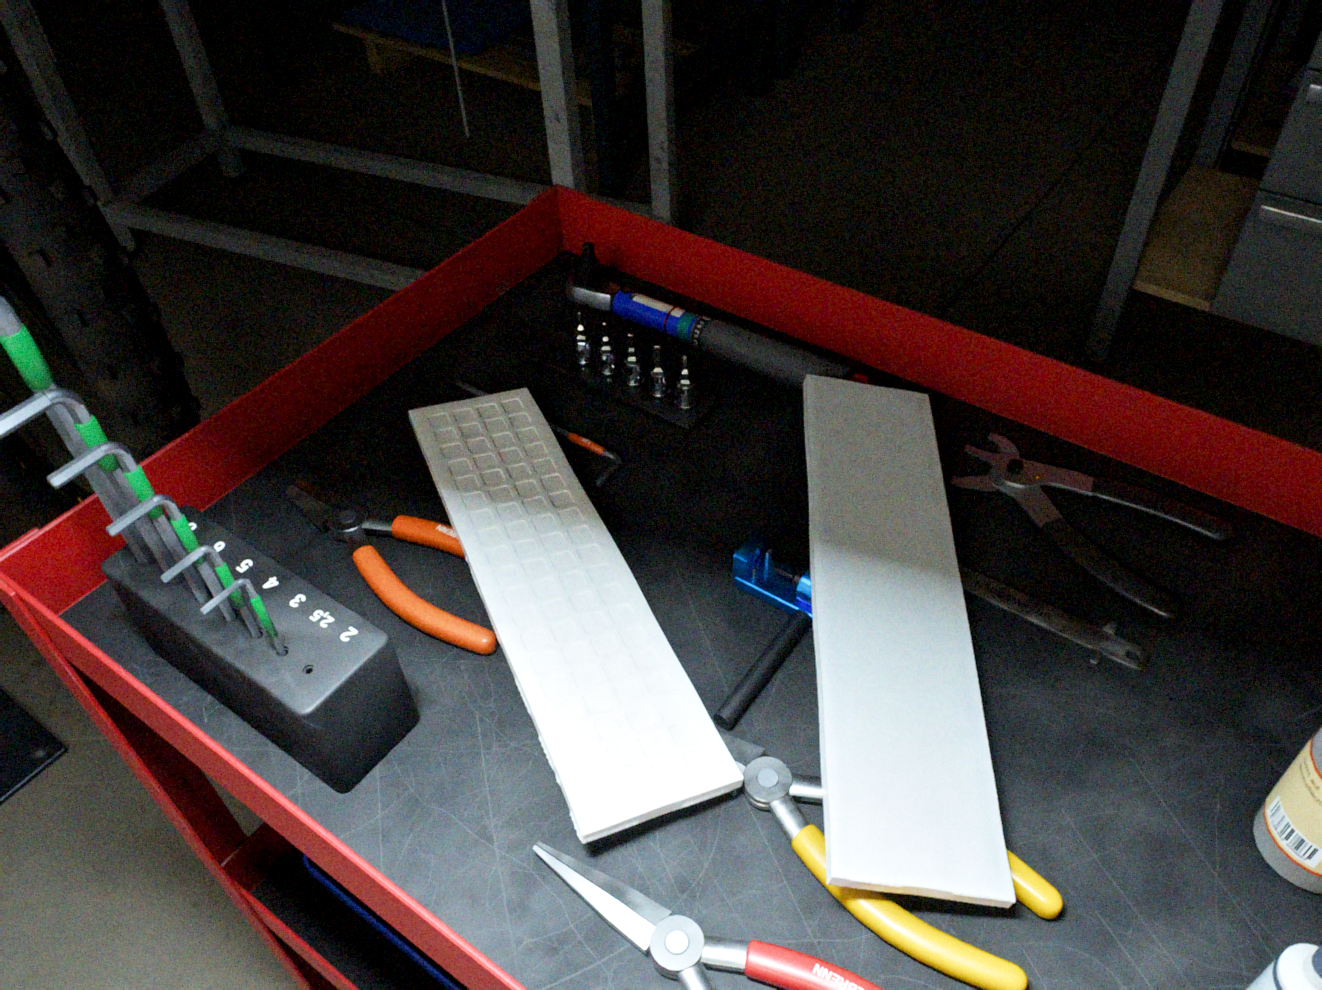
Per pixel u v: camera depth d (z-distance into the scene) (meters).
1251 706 0.483
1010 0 3.144
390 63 2.913
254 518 0.591
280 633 0.450
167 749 0.654
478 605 0.541
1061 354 1.929
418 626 0.524
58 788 1.359
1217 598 0.528
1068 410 0.603
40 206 0.605
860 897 0.414
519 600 0.516
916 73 2.804
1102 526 0.565
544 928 0.421
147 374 0.683
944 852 0.412
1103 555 0.541
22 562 0.519
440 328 0.704
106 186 2.156
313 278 2.194
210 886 1.258
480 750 0.480
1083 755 0.468
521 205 2.379
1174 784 0.456
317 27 3.175
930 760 0.440
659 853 0.442
